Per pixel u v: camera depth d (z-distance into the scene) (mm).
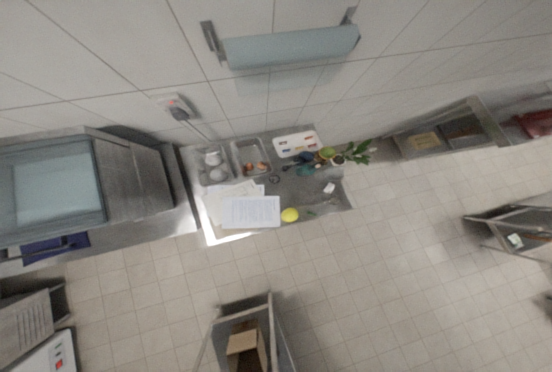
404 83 570
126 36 226
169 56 270
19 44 208
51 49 222
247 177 545
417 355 1308
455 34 374
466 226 1564
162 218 559
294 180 620
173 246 1343
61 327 1180
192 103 413
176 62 285
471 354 1338
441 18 318
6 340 903
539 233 1391
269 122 651
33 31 198
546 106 917
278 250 1396
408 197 1582
